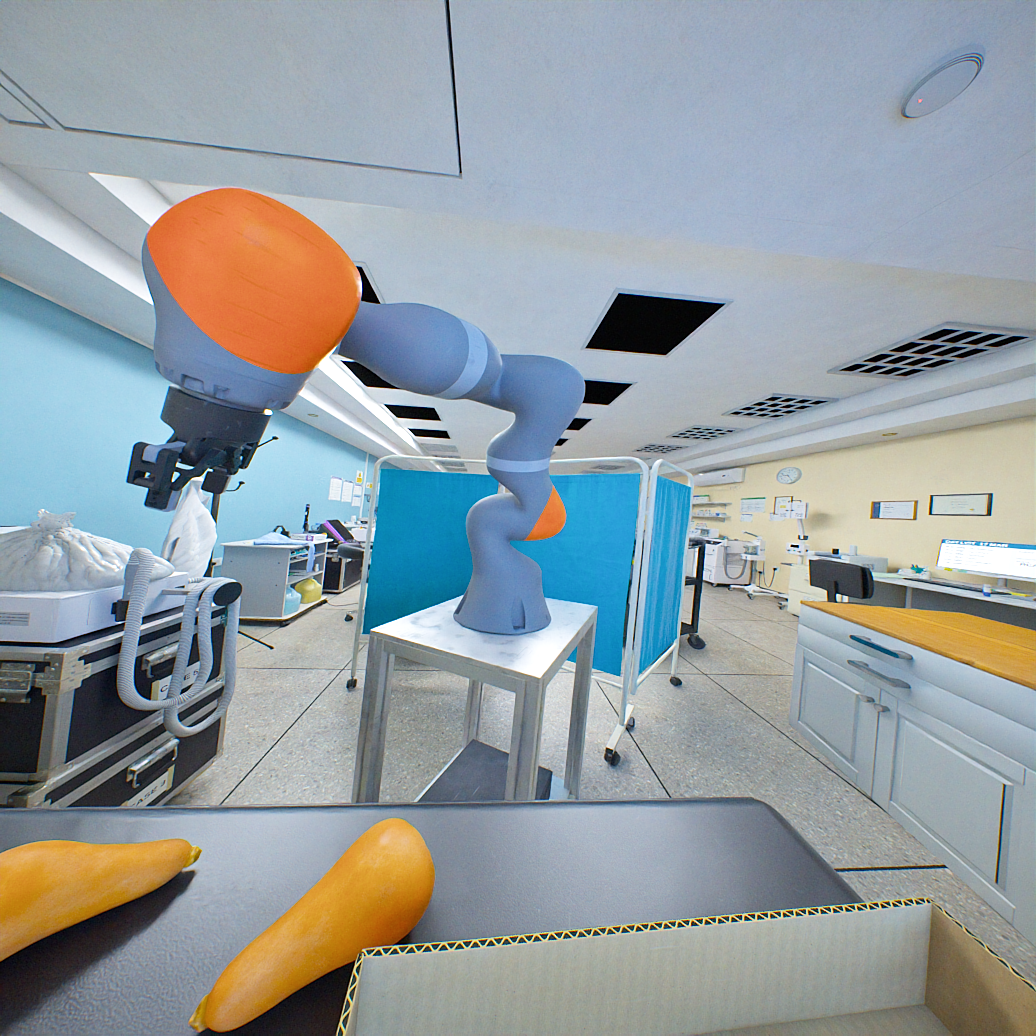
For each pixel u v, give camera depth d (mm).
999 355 1946
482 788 822
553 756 1174
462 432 4758
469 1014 158
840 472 3423
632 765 1150
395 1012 155
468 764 896
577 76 722
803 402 2927
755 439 3784
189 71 748
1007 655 904
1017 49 650
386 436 4637
